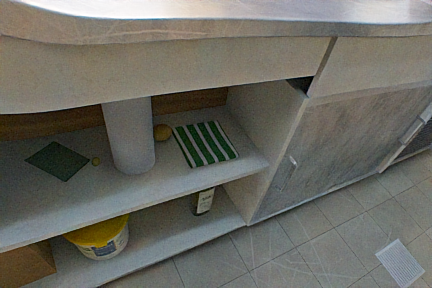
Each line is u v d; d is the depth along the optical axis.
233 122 0.884
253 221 1.077
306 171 0.957
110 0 0.308
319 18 0.438
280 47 0.458
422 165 1.815
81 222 0.567
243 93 0.816
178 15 0.324
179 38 0.342
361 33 0.508
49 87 0.320
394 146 1.346
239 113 0.870
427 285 1.230
